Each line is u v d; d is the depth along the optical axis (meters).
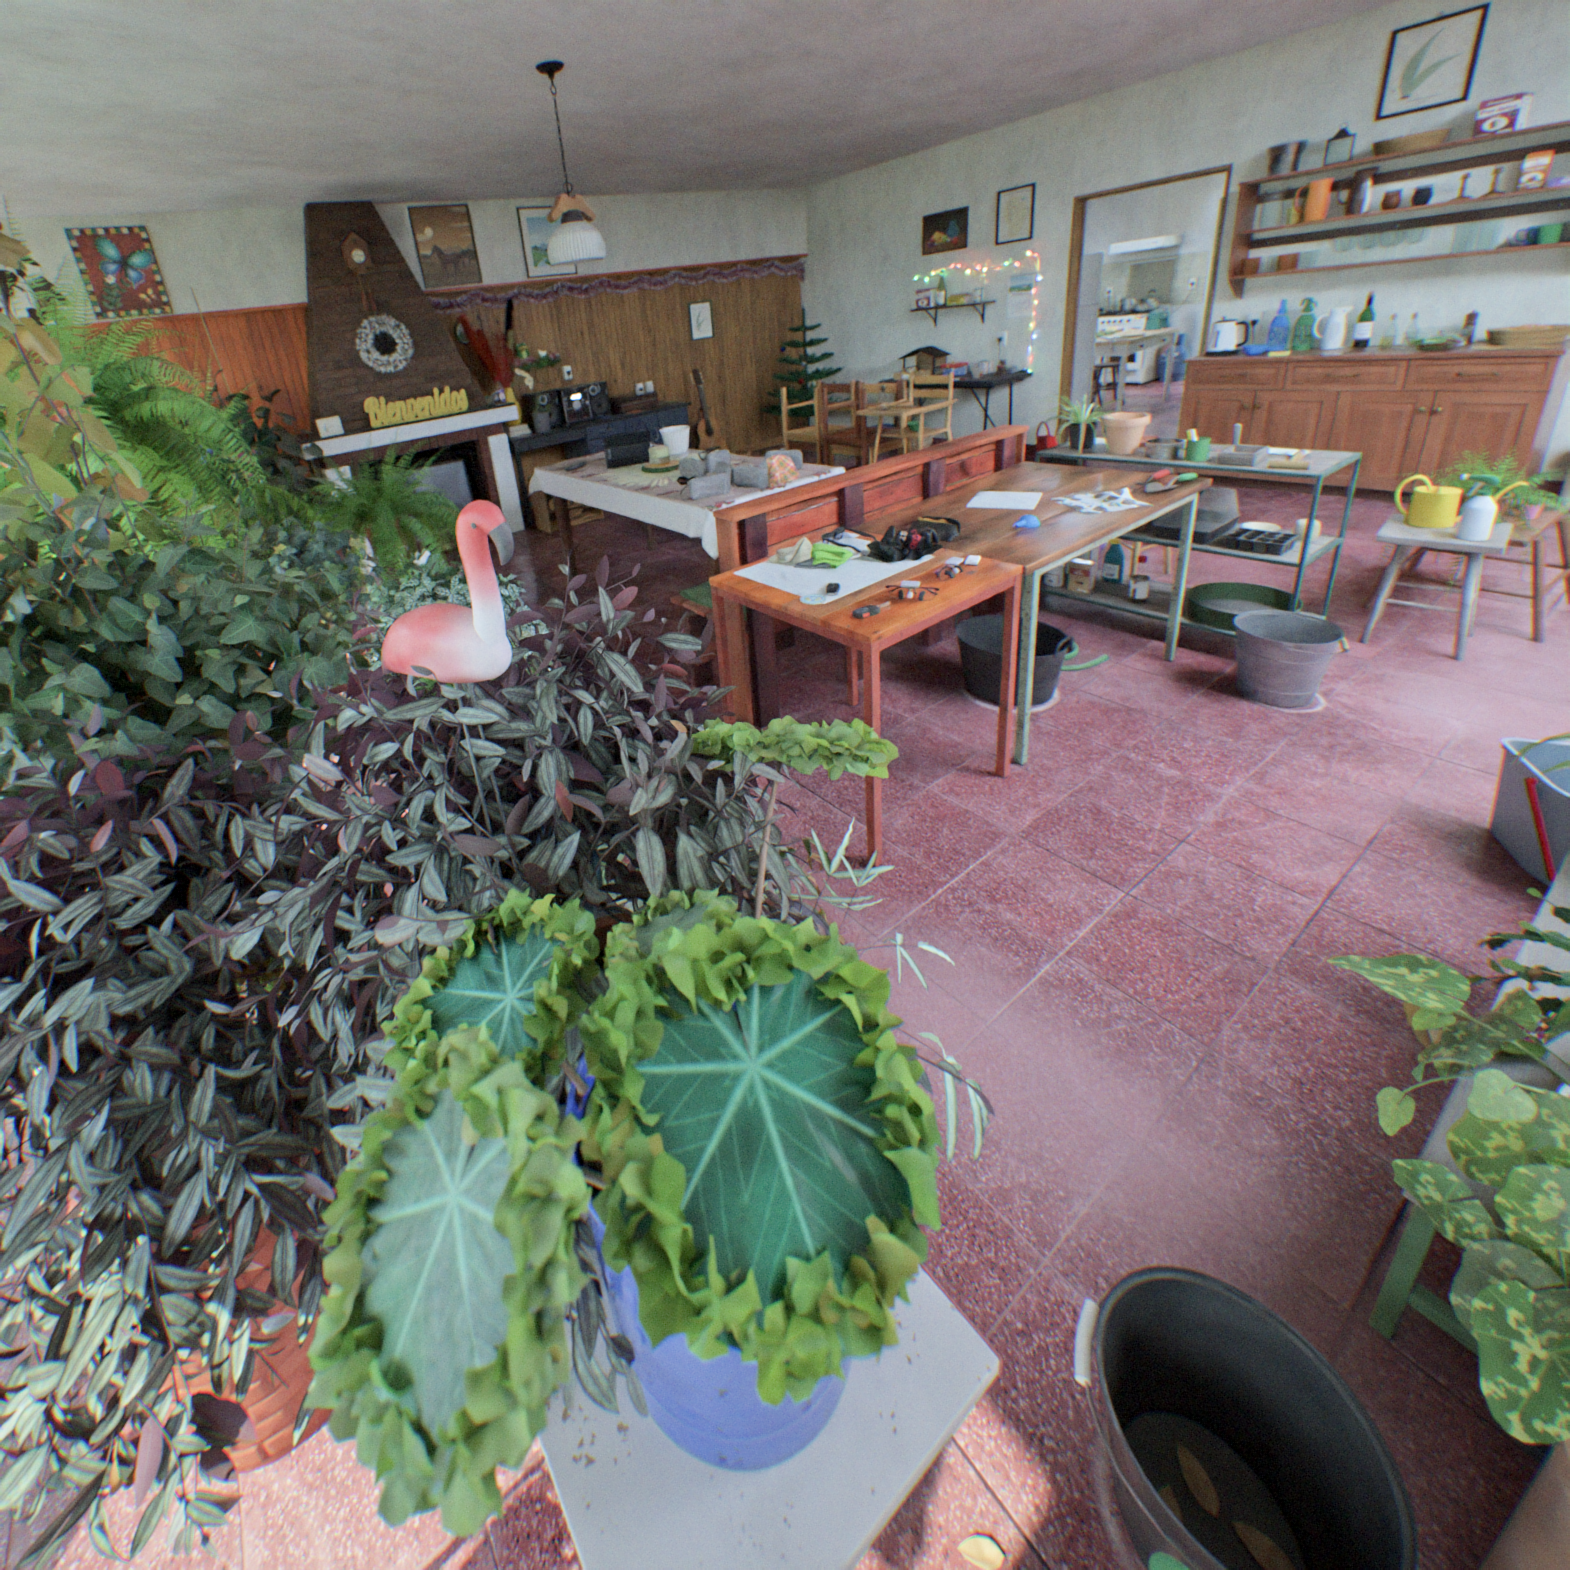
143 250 4.802
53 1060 0.717
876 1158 0.413
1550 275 3.749
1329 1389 0.869
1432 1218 0.870
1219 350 4.757
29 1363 0.693
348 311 5.317
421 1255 0.358
